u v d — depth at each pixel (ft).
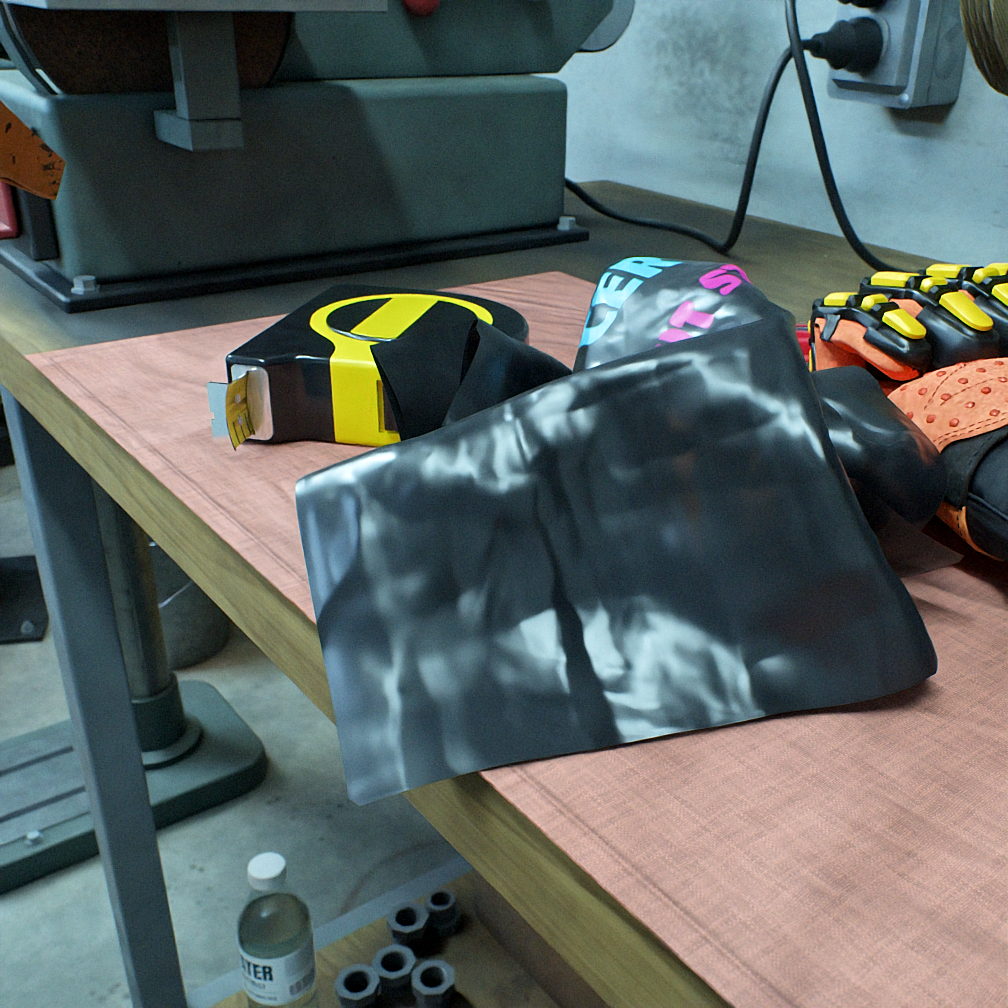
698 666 0.975
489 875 0.944
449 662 0.962
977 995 0.712
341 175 2.243
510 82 2.426
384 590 0.966
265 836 5.049
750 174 2.346
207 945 4.483
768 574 0.963
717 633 0.988
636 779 0.890
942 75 2.414
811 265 2.524
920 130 2.580
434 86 2.311
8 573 6.995
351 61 2.300
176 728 5.263
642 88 3.239
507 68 2.536
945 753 0.934
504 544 0.987
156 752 5.214
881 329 1.314
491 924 3.757
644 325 1.147
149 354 1.780
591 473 1.004
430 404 1.369
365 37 2.299
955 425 1.168
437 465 0.984
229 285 2.134
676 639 0.985
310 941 3.219
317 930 3.787
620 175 3.410
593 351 1.177
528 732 0.921
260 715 5.849
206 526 1.289
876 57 2.370
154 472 1.379
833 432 1.090
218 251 2.145
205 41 1.829
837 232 2.838
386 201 2.329
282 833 5.070
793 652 0.977
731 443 0.966
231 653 6.357
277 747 5.618
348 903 4.709
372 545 0.969
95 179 1.957
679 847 0.823
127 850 3.044
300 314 1.589
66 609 2.664
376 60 2.333
